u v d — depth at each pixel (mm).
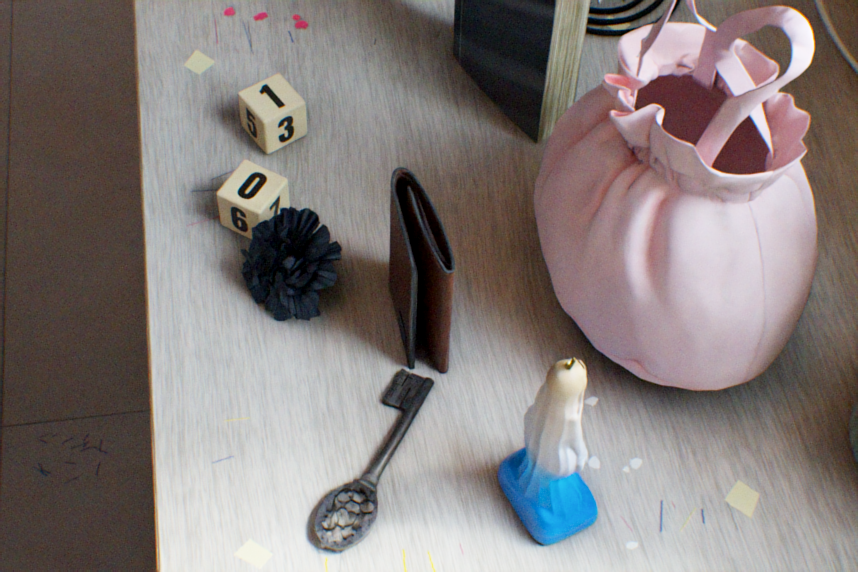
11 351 1800
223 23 1110
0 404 1756
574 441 797
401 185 898
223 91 1068
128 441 1730
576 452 806
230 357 932
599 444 901
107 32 2130
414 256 900
